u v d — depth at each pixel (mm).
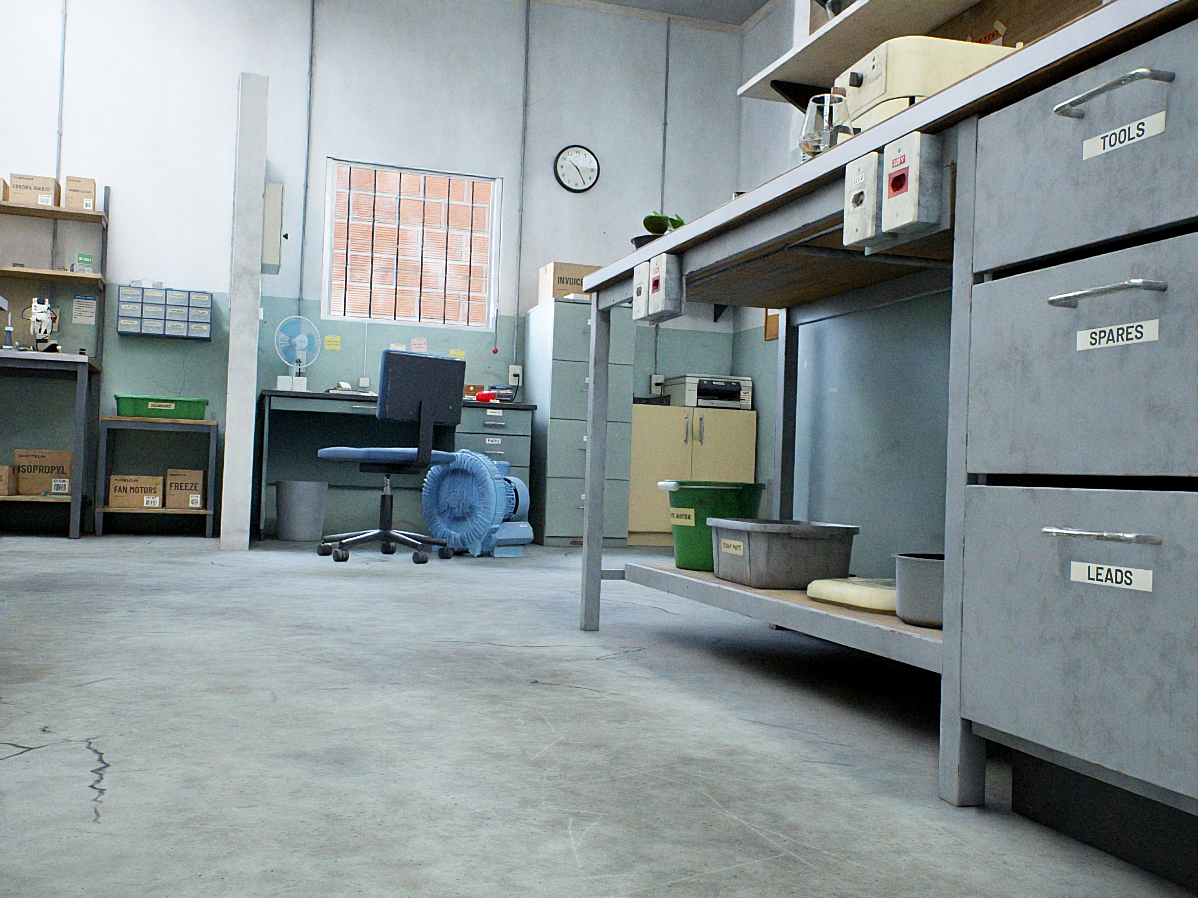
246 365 5101
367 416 6445
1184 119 1098
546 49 6838
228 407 5076
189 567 4176
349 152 6482
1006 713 1302
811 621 1957
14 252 5965
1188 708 1062
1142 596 1119
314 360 6112
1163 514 1099
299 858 1126
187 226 6218
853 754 1645
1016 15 2278
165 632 2575
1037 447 1270
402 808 1301
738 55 7215
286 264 6370
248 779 1400
